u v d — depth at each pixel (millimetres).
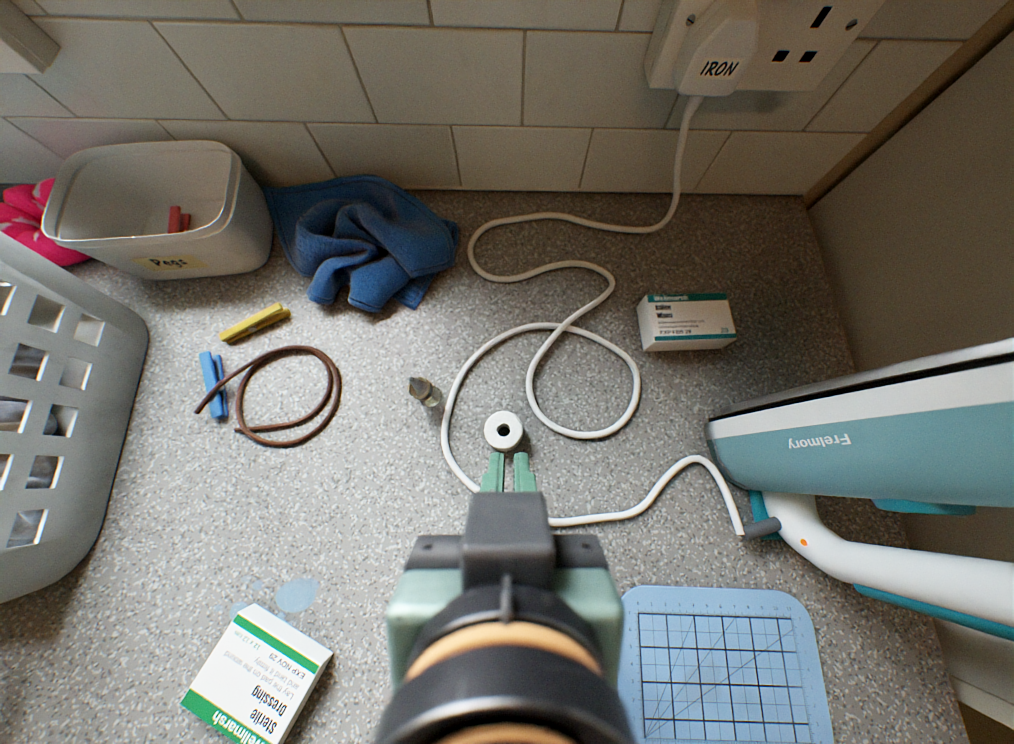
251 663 251
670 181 393
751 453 270
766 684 269
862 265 366
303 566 287
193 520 295
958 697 289
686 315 333
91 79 288
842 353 357
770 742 259
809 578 294
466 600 95
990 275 268
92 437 286
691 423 331
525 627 86
